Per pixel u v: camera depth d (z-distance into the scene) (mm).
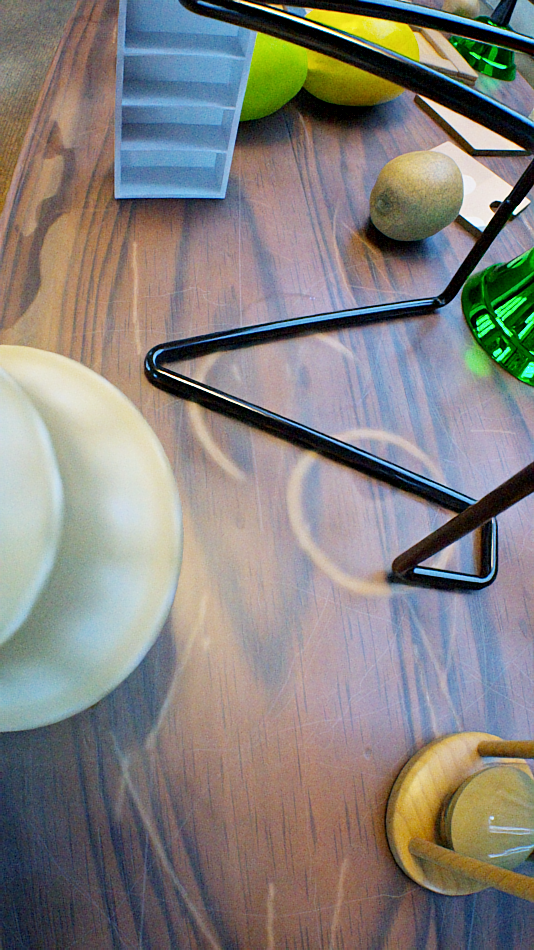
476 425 226
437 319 247
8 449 60
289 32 82
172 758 152
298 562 186
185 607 172
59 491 64
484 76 408
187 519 184
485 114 84
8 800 137
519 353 236
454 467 214
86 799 142
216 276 231
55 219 229
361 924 139
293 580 183
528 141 85
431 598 189
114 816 141
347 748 163
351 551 191
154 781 148
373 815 155
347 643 177
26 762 143
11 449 60
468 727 172
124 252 228
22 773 141
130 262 226
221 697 163
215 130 234
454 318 250
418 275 258
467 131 331
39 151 249
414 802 150
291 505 194
